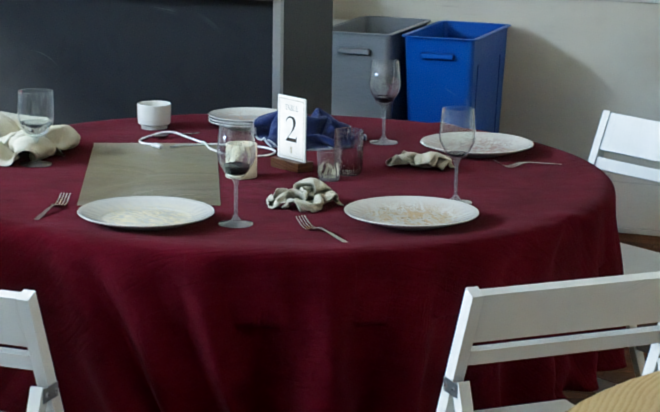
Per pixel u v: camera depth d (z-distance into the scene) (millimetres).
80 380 3674
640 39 6959
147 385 3610
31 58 5510
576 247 3883
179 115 4951
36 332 3164
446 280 3631
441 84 6679
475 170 4338
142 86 5405
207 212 3774
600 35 7007
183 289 3547
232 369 3559
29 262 3673
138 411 3575
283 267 3527
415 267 3583
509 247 3697
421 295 3599
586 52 7037
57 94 5504
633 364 5273
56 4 5449
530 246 3740
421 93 6712
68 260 3610
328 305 3537
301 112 4267
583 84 7064
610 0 6957
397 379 3605
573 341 3352
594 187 4136
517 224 3774
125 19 5383
